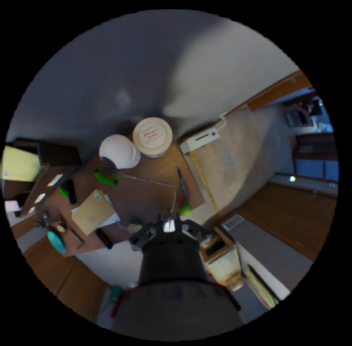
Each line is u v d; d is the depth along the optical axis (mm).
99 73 87
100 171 349
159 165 370
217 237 1164
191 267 79
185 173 382
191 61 135
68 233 333
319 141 737
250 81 263
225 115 881
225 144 1242
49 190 199
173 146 369
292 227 510
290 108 1385
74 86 79
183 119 540
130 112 248
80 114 142
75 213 340
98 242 370
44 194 185
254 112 1256
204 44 88
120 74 112
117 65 91
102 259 1212
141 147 243
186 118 544
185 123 644
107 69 89
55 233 326
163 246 106
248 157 1297
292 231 480
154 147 245
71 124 146
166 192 381
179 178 381
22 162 73
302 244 296
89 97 120
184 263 82
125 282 1298
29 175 108
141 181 369
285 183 1020
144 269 83
